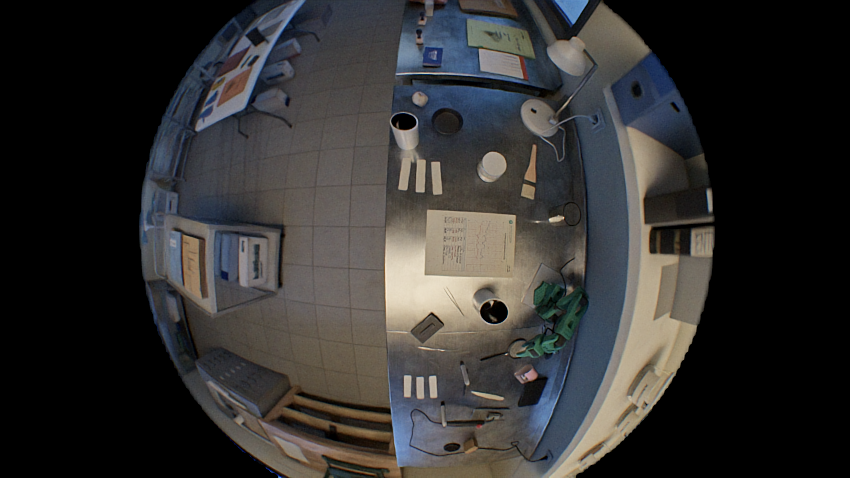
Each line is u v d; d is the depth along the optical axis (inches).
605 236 23.83
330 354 64.51
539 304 29.41
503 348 29.74
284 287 65.29
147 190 36.53
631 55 11.01
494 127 30.83
